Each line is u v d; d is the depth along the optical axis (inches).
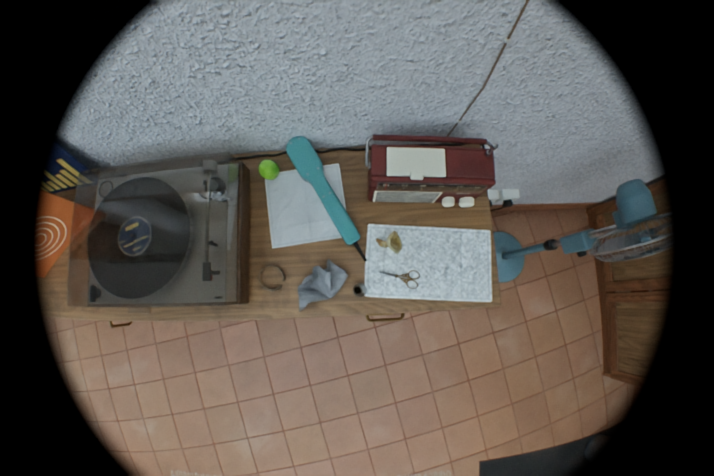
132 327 56.58
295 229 28.21
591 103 22.51
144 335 56.34
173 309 27.10
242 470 52.27
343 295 27.27
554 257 58.55
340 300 27.21
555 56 17.43
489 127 27.46
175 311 27.07
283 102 22.49
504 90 21.67
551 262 58.39
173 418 53.84
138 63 16.17
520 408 53.93
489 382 54.83
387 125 26.78
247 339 56.30
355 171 29.14
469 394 54.52
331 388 54.87
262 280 27.51
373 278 27.36
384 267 27.51
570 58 17.37
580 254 35.57
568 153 33.12
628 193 25.11
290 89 20.98
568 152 32.84
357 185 28.92
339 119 25.43
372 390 54.80
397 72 19.74
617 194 26.67
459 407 54.15
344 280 26.85
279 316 27.00
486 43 16.88
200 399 54.46
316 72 19.37
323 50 17.39
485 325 56.55
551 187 46.33
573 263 58.41
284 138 28.11
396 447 53.06
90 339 56.07
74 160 24.26
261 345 56.21
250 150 30.03
